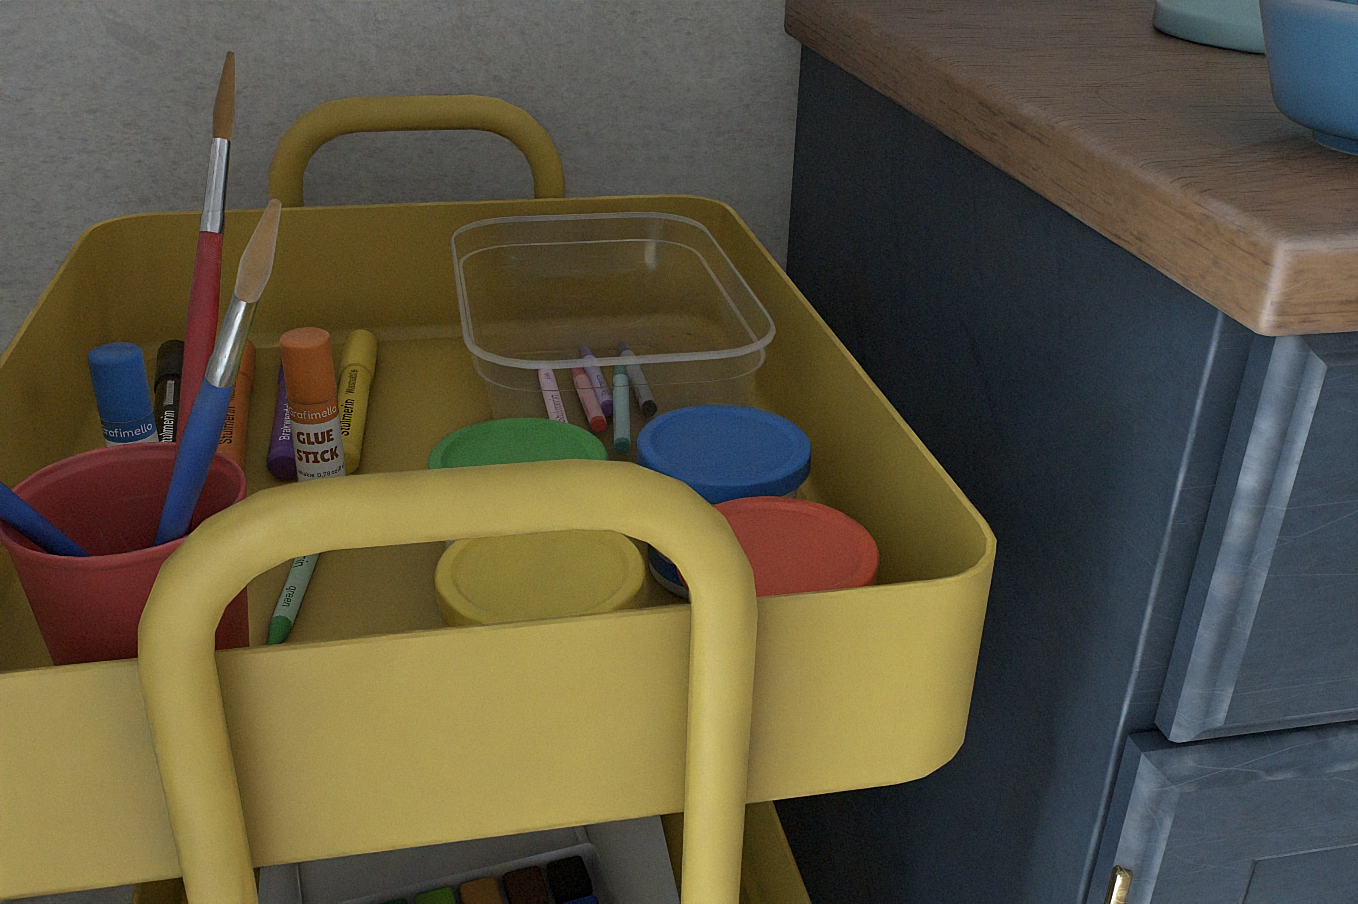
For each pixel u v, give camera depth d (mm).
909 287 590
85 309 606
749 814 738
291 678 334
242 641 399
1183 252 357
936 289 559
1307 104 383
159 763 322
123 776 338
